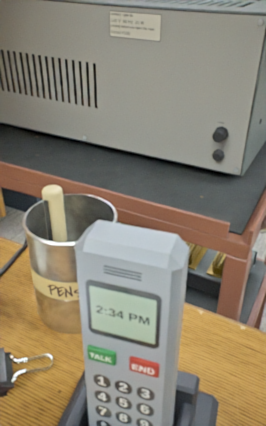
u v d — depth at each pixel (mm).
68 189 452
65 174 491
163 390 208
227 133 443
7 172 485
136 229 182
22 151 546
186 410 248
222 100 432
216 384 320
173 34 424
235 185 472
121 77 474
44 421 294
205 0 477
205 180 482
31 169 501
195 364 335
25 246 457
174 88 450
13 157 529
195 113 453
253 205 434
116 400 221
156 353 192
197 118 454
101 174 492
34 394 311
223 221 382
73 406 250
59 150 551
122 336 193
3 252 456
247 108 424
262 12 379
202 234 397
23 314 378
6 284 412
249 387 318
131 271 171
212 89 431
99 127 521
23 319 373
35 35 501
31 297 397
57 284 328
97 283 180
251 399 310
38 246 316
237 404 306
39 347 347
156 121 480
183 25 415
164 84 453
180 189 462
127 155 540
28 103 557
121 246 172
